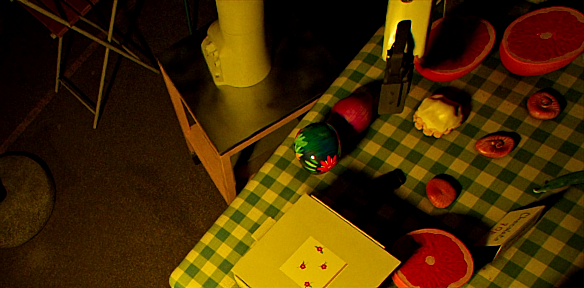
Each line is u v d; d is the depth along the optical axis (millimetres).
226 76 927
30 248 1632
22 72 1891
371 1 1534
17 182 1632
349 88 670
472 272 505
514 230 515
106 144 1669
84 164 1671
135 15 1797
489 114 604
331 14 1563
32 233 1610
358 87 667
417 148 618
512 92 604
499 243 516
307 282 520
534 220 528
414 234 543
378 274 502
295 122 1136
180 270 663
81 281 1538
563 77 592
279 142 1132
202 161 1310
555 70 567
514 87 605
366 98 607
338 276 513
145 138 1629
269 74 932
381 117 644
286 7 967
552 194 557
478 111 609
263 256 543
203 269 653
